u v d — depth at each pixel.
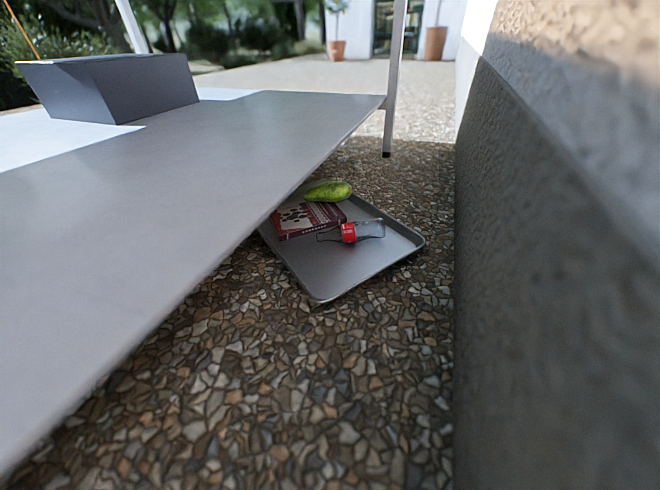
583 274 0.154
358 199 0.808
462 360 0.371
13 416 0.176
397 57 0.912
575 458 0.132
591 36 0.215
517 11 0.513
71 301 0.252
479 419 0.266
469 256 0.458
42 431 0.174
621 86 0.167
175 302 0.256
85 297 0.256
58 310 0.244
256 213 0.368
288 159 0.524
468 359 0.344
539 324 0.191
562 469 0.140
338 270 0.597
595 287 0.143
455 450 0.322
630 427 0.107
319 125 0.710
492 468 0.218
